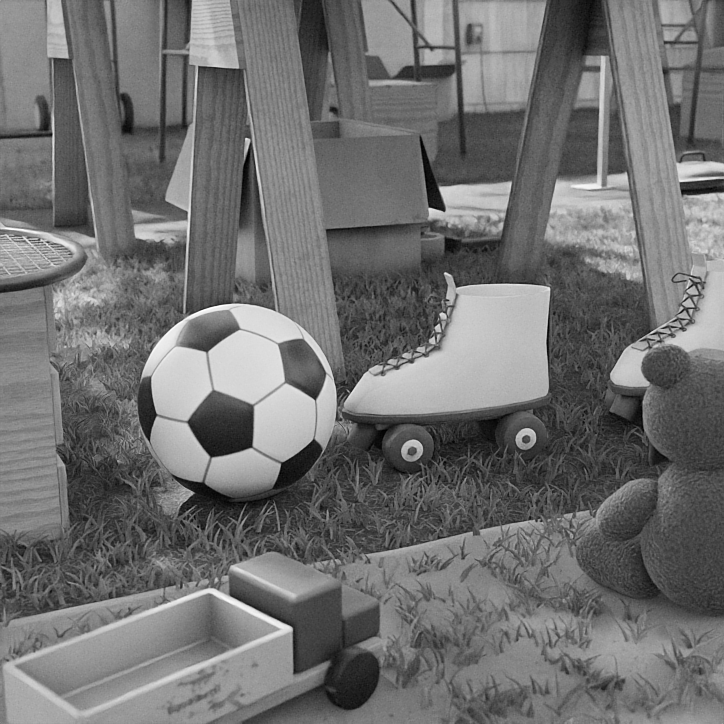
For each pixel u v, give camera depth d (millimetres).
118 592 1220
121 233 3029
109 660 961
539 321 1562
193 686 896
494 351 1543
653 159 2186
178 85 6709
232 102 2194
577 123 6587
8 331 1281
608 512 1138
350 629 1015
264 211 1925
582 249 2955
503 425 1562
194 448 1348
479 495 1429
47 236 1367
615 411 1656
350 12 3308
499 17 7387
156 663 986
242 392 1334
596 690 1022
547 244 3038
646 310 2341
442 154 5053
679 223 2194
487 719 956
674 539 1098
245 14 1933
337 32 3289
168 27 6622
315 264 1937
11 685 897
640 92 2189
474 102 7437
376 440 1600
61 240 1345
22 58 6370
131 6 6524
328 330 1935
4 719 992
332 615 992
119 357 2028
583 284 2592
